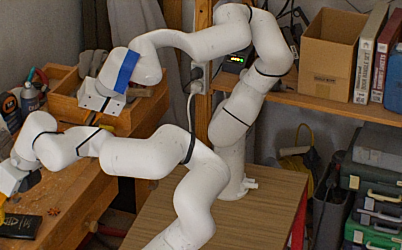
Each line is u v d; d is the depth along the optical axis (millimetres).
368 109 2959
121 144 2019
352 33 3113
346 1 3324
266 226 2756
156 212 2811
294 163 3468
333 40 3156
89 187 2695
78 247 3086
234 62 3136
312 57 2942
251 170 2995
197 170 2004
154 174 1978
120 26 3356
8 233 2464
